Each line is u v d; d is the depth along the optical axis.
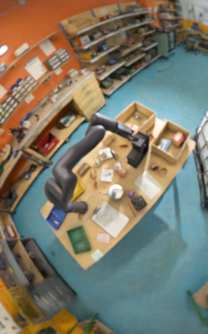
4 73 1.154
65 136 2.374
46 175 2.475
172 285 1.225
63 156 0.584
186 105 1.977
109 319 1.237
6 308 0.745
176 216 1.565
